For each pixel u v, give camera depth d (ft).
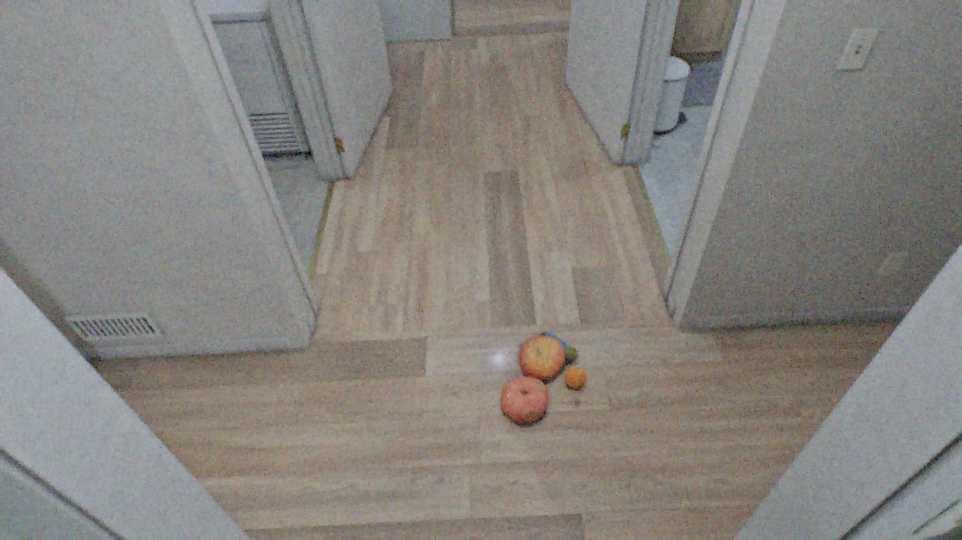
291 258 7.628
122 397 7.682
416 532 6.372
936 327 1.980
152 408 7.552
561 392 7.497
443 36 14.503
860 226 6.790
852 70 5.348
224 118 5.832
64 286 7.065
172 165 5.848
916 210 6.637
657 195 10.077
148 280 7.039
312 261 9.266
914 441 2.111
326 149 10.202
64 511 2.030
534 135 11.440
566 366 7.764
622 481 6.677
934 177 6.296
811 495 2.823
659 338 8.020
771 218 6.650
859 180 6.290
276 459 7.012
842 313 7.916
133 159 5.781
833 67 5.319
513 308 8.476
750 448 6.891
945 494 2.186
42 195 6.064
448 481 6.749
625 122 10.043
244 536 3.403
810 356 7.734
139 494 2.426
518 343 8.048
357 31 10.382
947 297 1.926
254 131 10.800
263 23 9.372
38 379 1.917
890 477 2.249
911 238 6.963
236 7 9.300
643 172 10.525
